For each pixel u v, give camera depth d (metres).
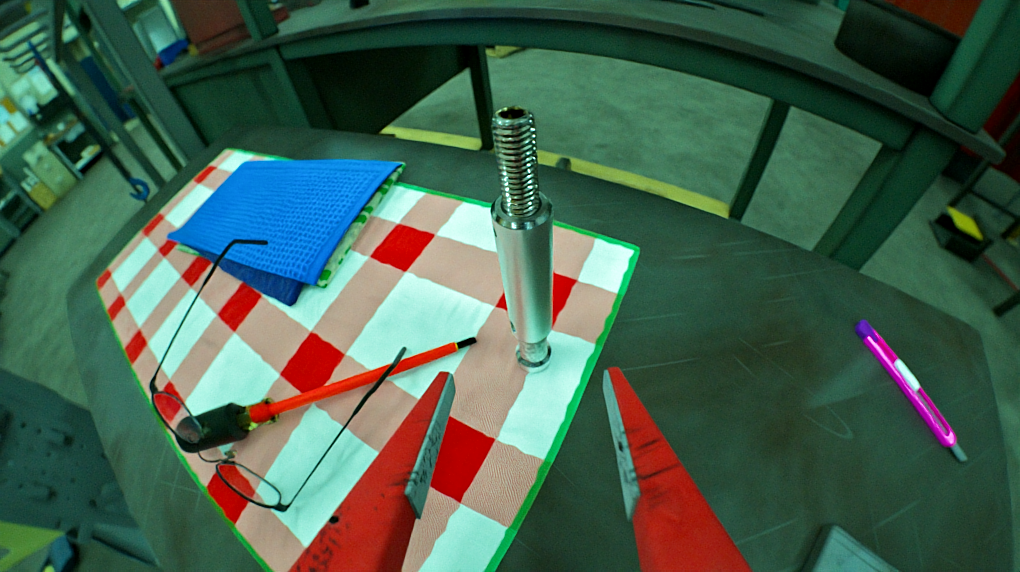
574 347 0.227
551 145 1.663
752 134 1.672
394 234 0.303
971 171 1.274
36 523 0.300
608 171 1.182
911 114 0.165
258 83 0.641
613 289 0.250
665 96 1.949
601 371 0.217
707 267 0.254
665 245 0.270
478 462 0.190
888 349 0.184
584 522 0.166
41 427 0.383
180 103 0.913
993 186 1.352
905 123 0.183
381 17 0.344
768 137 0.774
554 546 0.159
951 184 1.375
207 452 0.195
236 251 0.288
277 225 0.303
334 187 0.325
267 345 0.248
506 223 0.120
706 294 0.240
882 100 0.175
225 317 0.269
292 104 0.581
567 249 0.275
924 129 0.172
